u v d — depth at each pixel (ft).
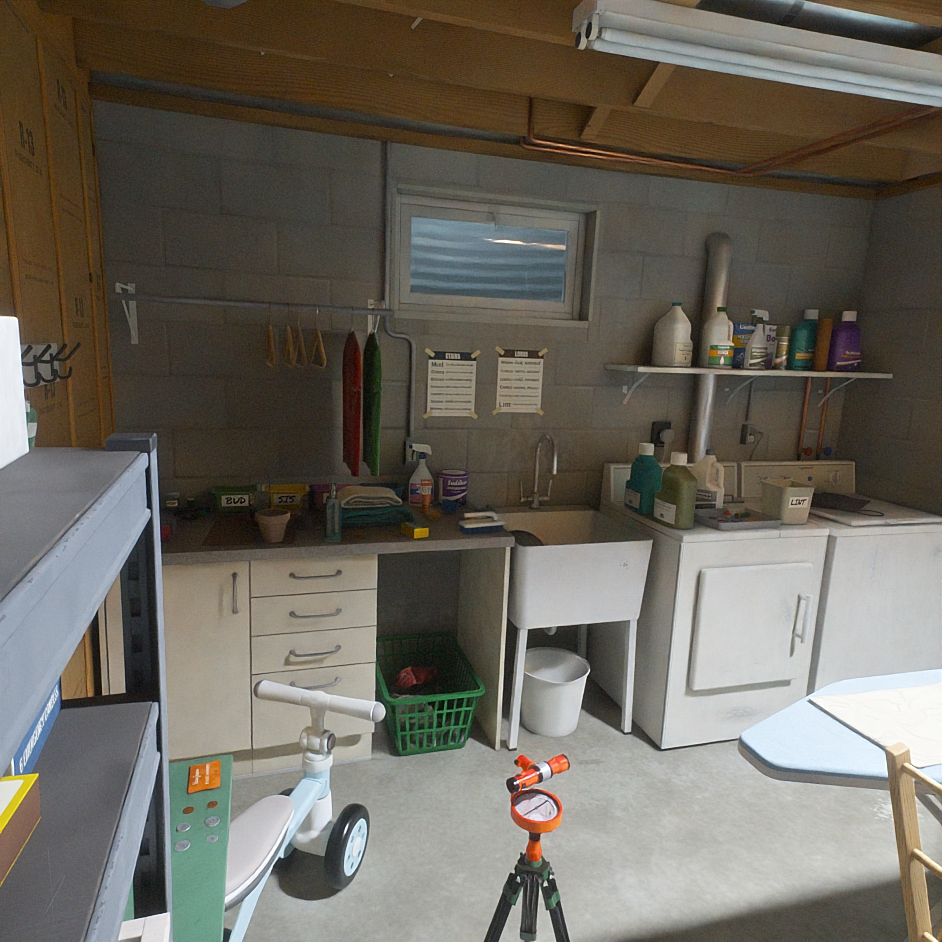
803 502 9.324
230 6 4.699
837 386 11.922
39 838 1.643
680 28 5.501
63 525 1.281
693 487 8.755
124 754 1.964
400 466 9.900
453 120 8.522
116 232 8.311
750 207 10.755
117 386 8.631
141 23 6.299
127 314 8.113
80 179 7.375
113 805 1.757
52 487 1.574
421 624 10.483
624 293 10.411
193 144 8.369
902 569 9.696
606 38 5.396
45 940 1.380
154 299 7.662
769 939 6.409
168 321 8.662
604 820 7.837
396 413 9.731
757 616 9.022
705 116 8.065
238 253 8.740
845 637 9.634
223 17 6.472
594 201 10.003
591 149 9.114
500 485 10.422
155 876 2.456
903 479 10.964
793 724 4.536
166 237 8.472
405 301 9.779
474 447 10.179
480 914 6.503
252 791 8.083
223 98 8.381
